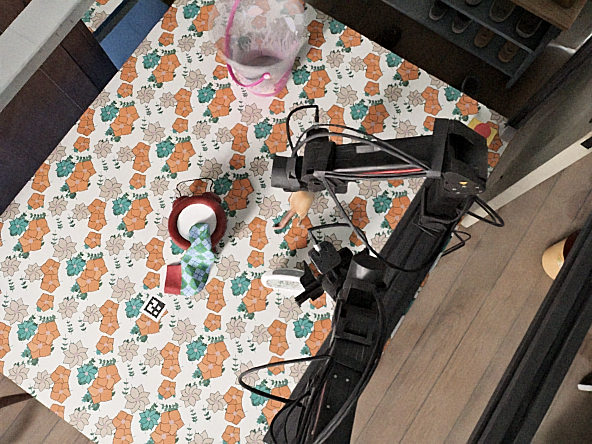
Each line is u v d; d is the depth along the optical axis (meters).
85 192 1.189
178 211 1.116
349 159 0.786
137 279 1.143
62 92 1.243
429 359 1.792
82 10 0.420
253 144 1.218
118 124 1.229
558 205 1.922
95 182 1.195
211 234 1.102
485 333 1.813
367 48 1.277
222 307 1.130
